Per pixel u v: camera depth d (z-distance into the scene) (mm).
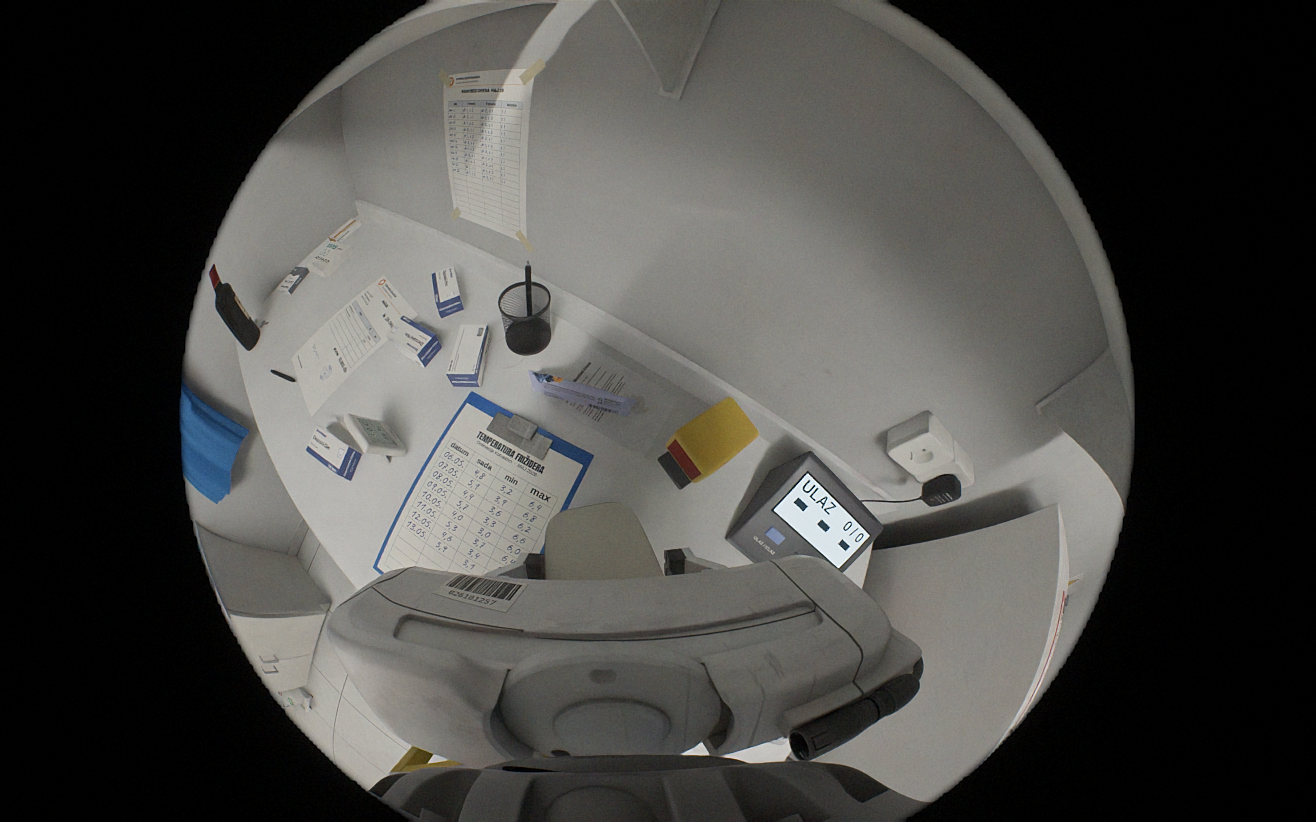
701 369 494
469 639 69
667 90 176
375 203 486
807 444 493
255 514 428
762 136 195
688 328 447
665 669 56
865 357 331
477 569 338
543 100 220
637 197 307
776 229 270
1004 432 256
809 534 411
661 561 414
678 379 526
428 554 323
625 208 326
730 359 457
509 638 74
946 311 223
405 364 423
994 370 221
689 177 262
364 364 396
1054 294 107
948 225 161
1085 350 93
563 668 53
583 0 90
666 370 522
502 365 473
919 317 250
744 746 52
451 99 220
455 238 490
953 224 156
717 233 306
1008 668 108
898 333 280
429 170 355
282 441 281
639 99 201
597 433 470
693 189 273
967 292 192
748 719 51
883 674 55
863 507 400
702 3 82
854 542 400
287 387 316
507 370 472
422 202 435
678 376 519
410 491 350
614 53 156
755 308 365
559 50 156
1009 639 144
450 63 158
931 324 245
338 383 366
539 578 142
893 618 398
